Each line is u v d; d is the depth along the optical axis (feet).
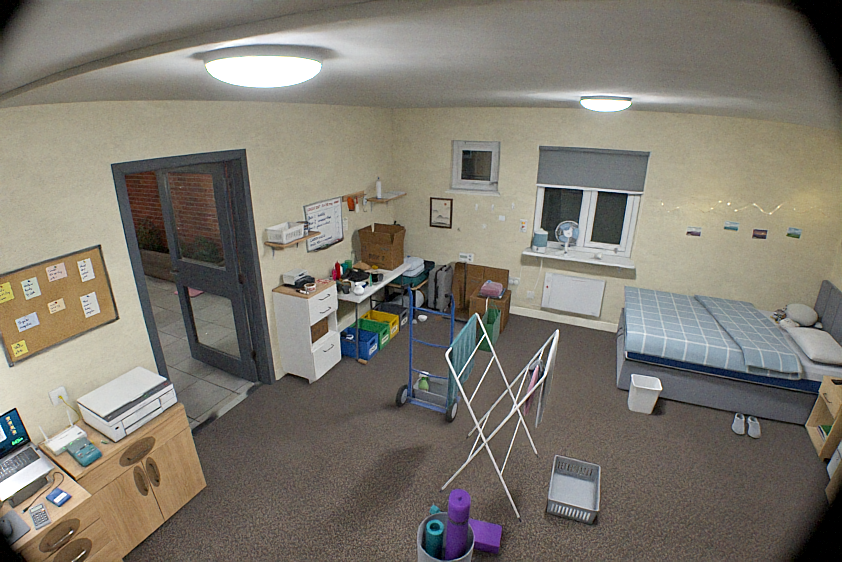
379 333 14.243
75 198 6.829
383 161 16.800
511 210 15.991
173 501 7.915
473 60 3.858
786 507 7.728
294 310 11.890
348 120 14.145
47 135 6.189
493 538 7.519
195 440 10.210
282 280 12.373
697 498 8.351
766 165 11.881
